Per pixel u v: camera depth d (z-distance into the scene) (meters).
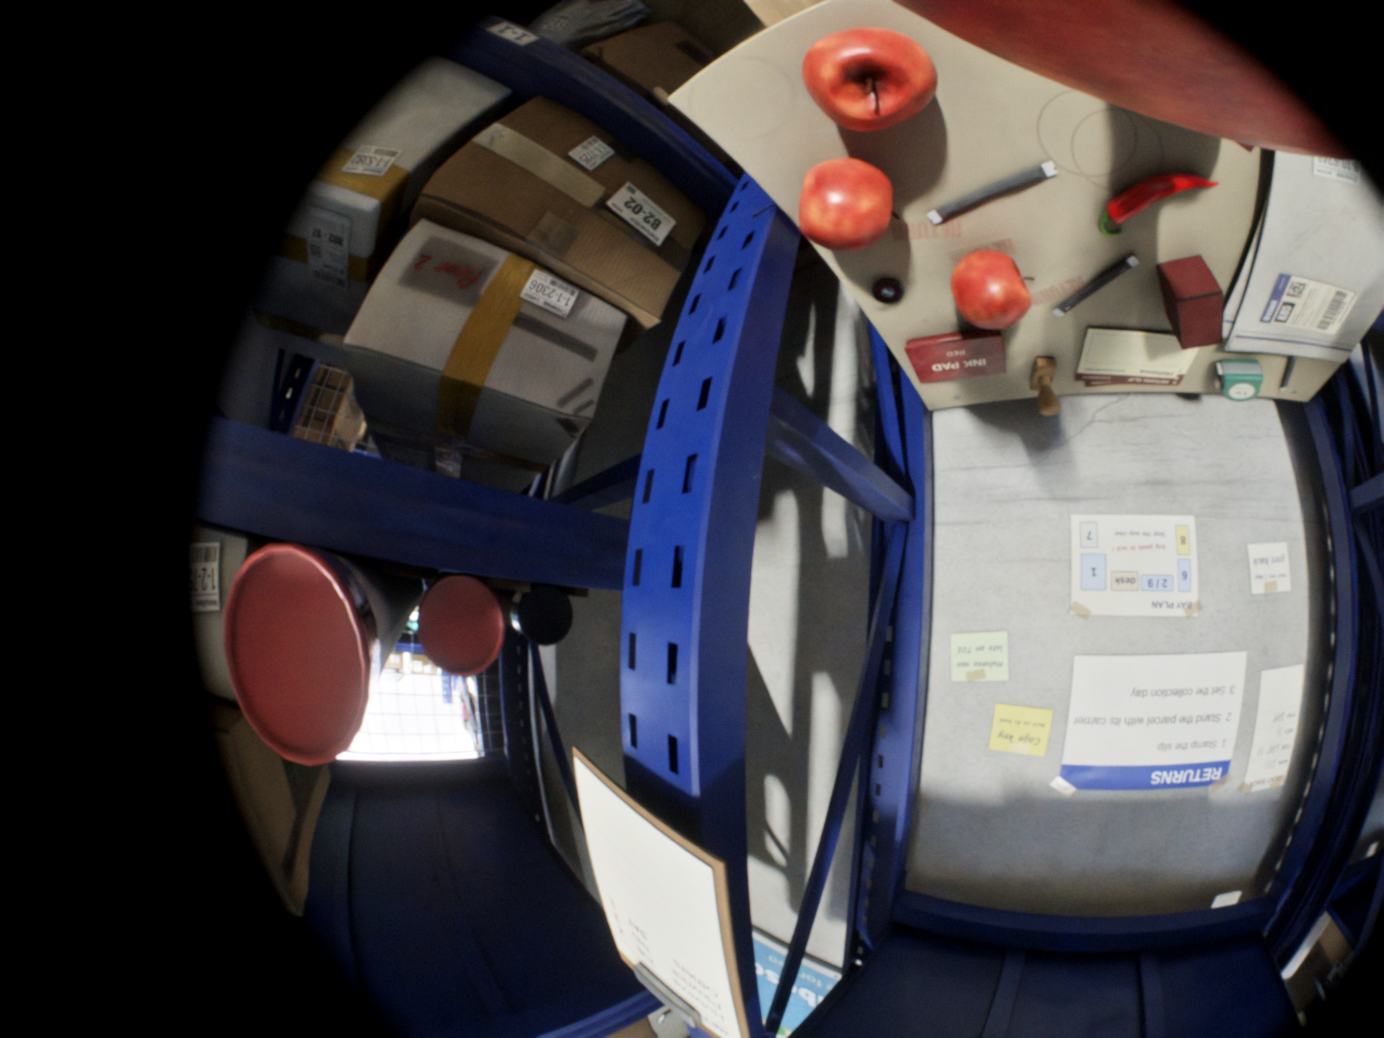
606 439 0.759
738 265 0.206
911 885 0.514
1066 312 0.281
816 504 0.721
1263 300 0.128
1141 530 0.430
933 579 0.588
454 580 0.178
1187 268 0.154
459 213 0.099
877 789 0.580
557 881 0.357
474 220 0.116
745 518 0.199
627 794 0.157
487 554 0.177
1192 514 0.389
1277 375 0.209
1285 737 0.241
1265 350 0.179
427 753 0.433
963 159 0.147
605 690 0.748
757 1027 0.147
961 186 0.172
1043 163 0.132
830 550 0.691
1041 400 0.372
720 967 0.111
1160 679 0.388
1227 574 0.349
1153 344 0.274
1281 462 0.294
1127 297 0.231
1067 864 0.396
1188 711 0.355
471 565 0.165
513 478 0.403
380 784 0.273
